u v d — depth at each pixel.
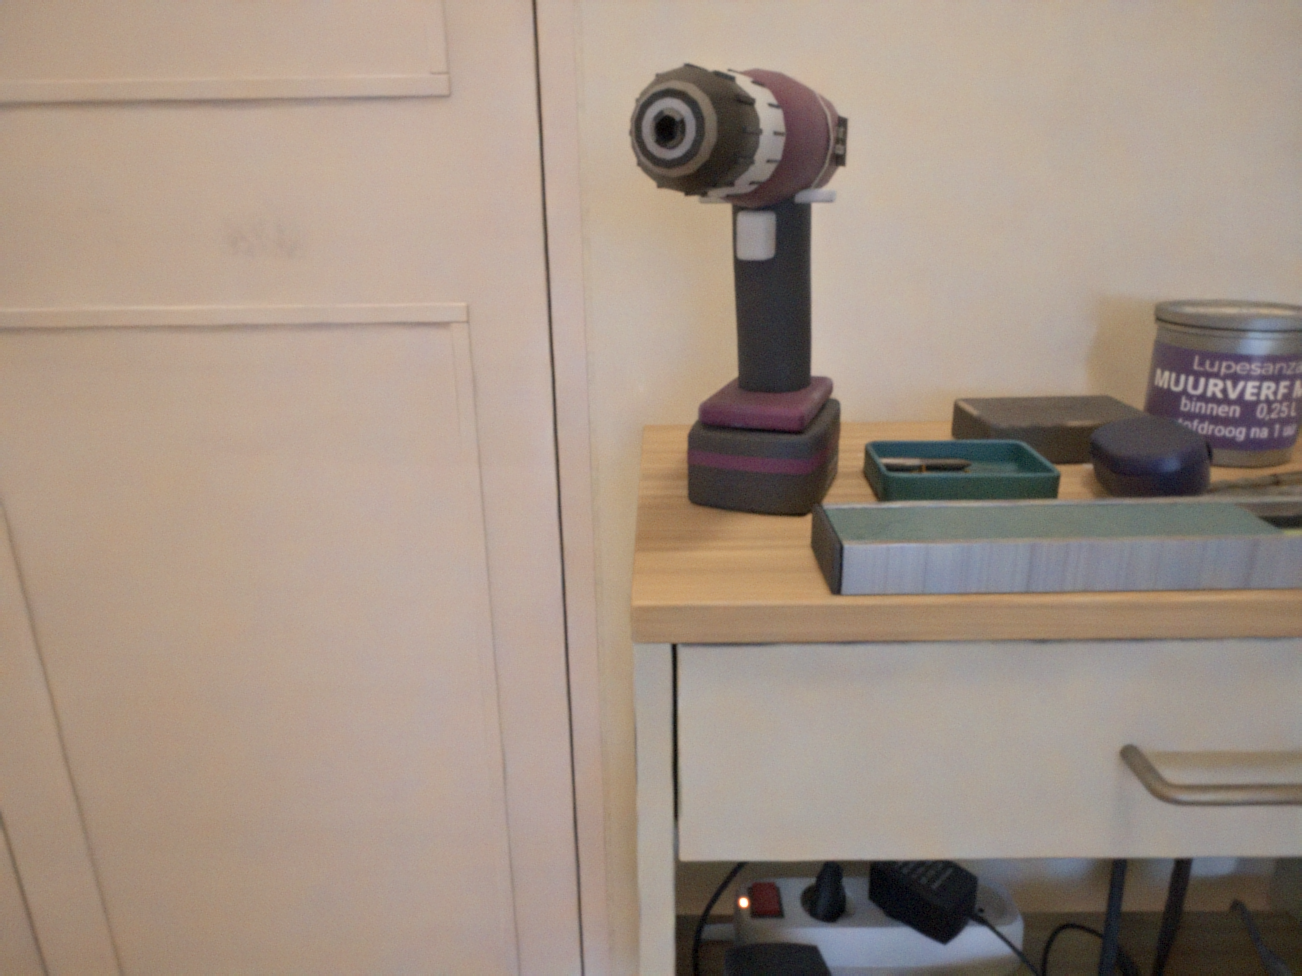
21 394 0.602
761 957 0.562
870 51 0.533
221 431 0.609
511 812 0.704
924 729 0.373
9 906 0.736
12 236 0.569
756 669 0.364
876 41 0.531
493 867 0.721
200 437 0.610
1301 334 0.471
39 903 0.735
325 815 0.706
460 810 0.704
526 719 0.678
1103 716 0.370
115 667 0.666
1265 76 0.536
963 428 0.540
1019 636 0.352
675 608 0.349
